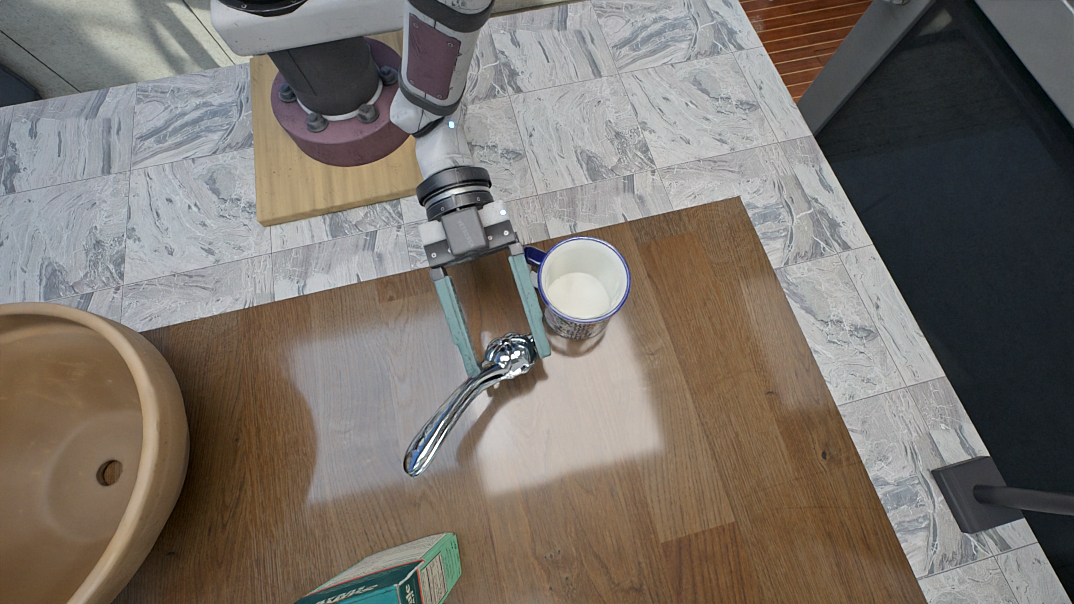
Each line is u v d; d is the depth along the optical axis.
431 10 0.242
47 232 0.529
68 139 0.573
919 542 0.422
